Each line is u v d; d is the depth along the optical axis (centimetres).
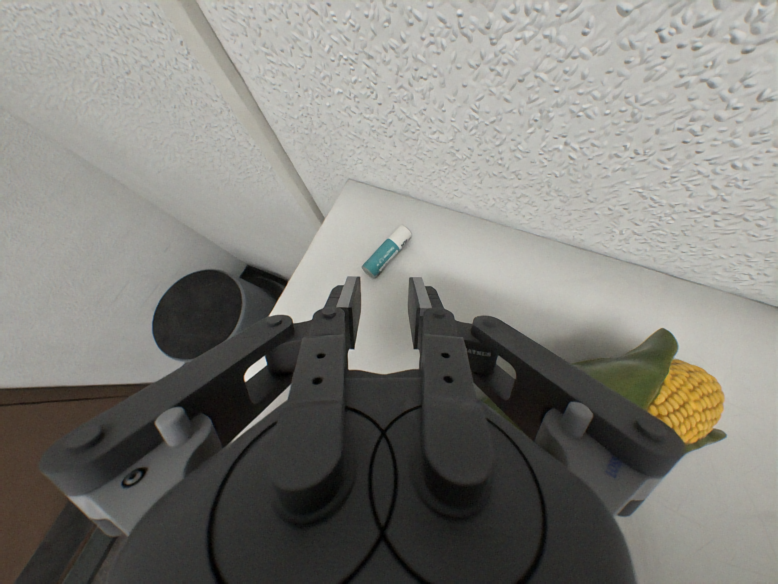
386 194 23.6
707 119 10.8
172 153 36.7
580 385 6.7
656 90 10.6
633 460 5.5
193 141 30.9
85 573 91.2
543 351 8.0
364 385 6.6
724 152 11.5
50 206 58.6
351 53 14.2
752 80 9.3
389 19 12.1
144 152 40.9
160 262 84.2
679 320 18.1
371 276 20.5
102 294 73.1
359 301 13.4
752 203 12.9
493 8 10.3
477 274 20.4
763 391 16.3
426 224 22.2
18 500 71.0
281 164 25.3
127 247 74.6
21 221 55.6
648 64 10.0
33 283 60.3
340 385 5.8
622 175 14.2
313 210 32.6
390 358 18.8
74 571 91.7
